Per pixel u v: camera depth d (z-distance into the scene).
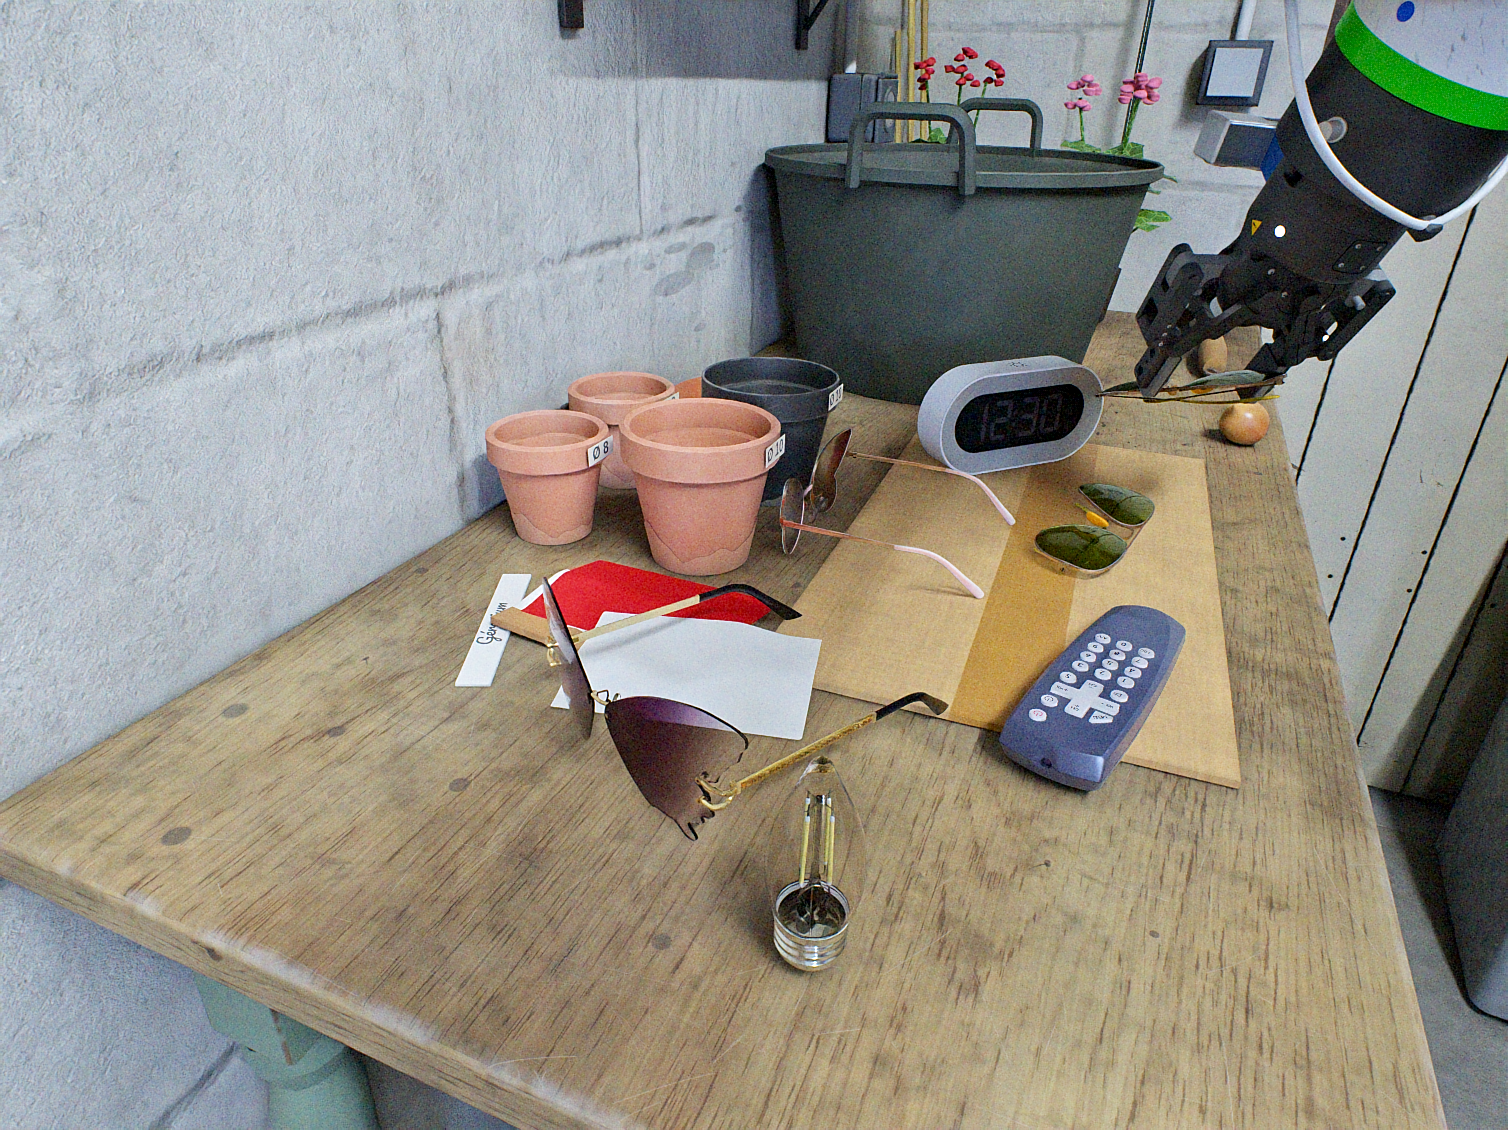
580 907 0.357
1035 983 0.331
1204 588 0.584
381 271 0.550
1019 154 1.096
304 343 0.510
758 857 0.382
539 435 0.652
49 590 0.411
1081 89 1.371
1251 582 0.604
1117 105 1.361
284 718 0.457
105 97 0.392
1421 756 1.648
